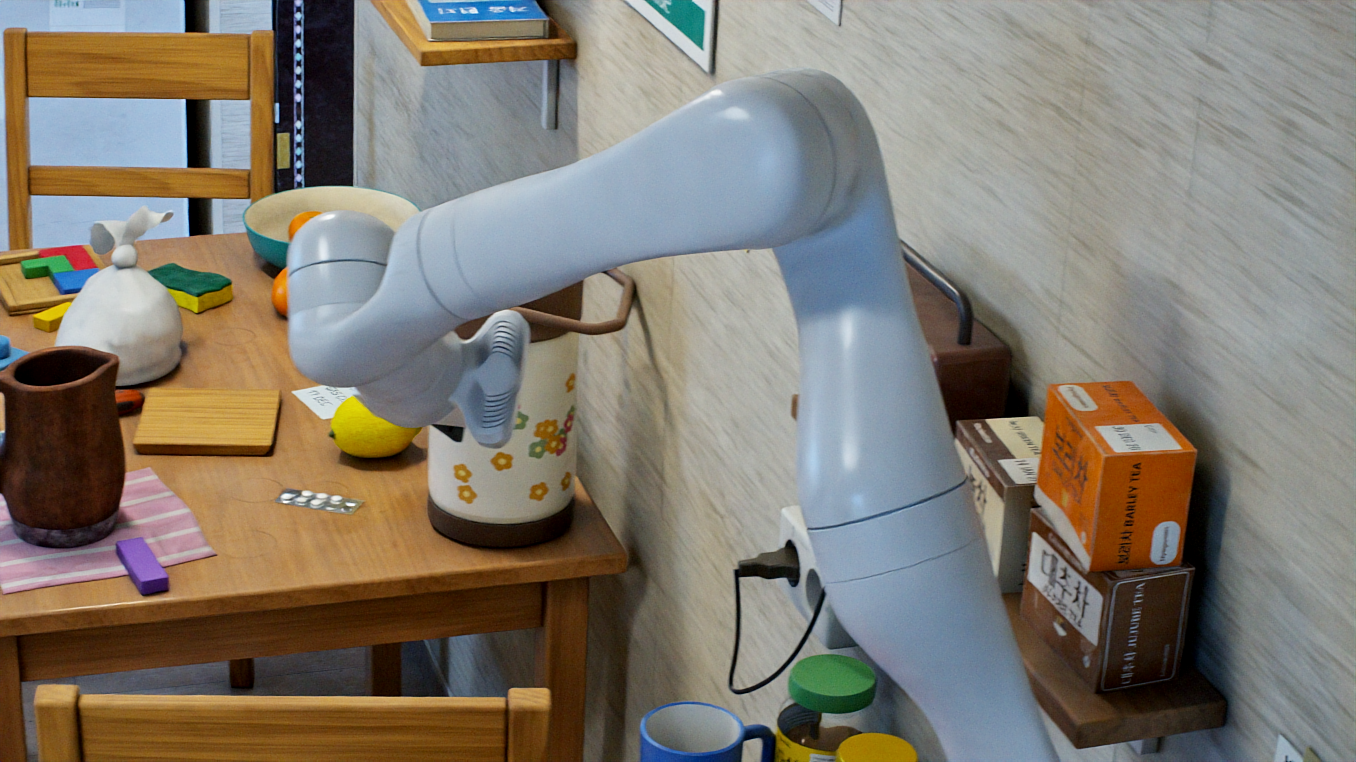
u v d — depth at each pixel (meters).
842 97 1.357
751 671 2.318
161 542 2.530
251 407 2.807
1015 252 1.708
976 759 1.402
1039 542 1.527
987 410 1.693
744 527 2.302
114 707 1.976
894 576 1.340
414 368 1.606
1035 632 1.545
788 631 2.212
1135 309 1.551
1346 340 1.322
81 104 4.843
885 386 1.355
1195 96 1.454
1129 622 1.465
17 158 3.759
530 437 2.508
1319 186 1.334
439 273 1.455
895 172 1.895
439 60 2.647
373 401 1.654
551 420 2.515
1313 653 1.380
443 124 3.333
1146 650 1.478
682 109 1.337
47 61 3.715
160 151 4.932
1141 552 1.458
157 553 2.508
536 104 2.871
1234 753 1.475
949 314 1.732
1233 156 1.419
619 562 2.560
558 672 2.627
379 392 1.620
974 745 1.395
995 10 1.702
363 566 2.507
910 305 1.376
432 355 1.619
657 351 2.510
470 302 1.461
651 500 2.573
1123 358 1.572
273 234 3.295
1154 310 1.527
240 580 2.468
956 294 1.682
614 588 2.733
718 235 1.336
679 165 1.335
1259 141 1.389
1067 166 1.622
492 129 3.079
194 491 2.642
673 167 1.338
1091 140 1.586
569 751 2.671
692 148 1.328
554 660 2.619
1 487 2.501
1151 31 1.496
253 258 3.266
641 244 1.367
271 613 2.513
